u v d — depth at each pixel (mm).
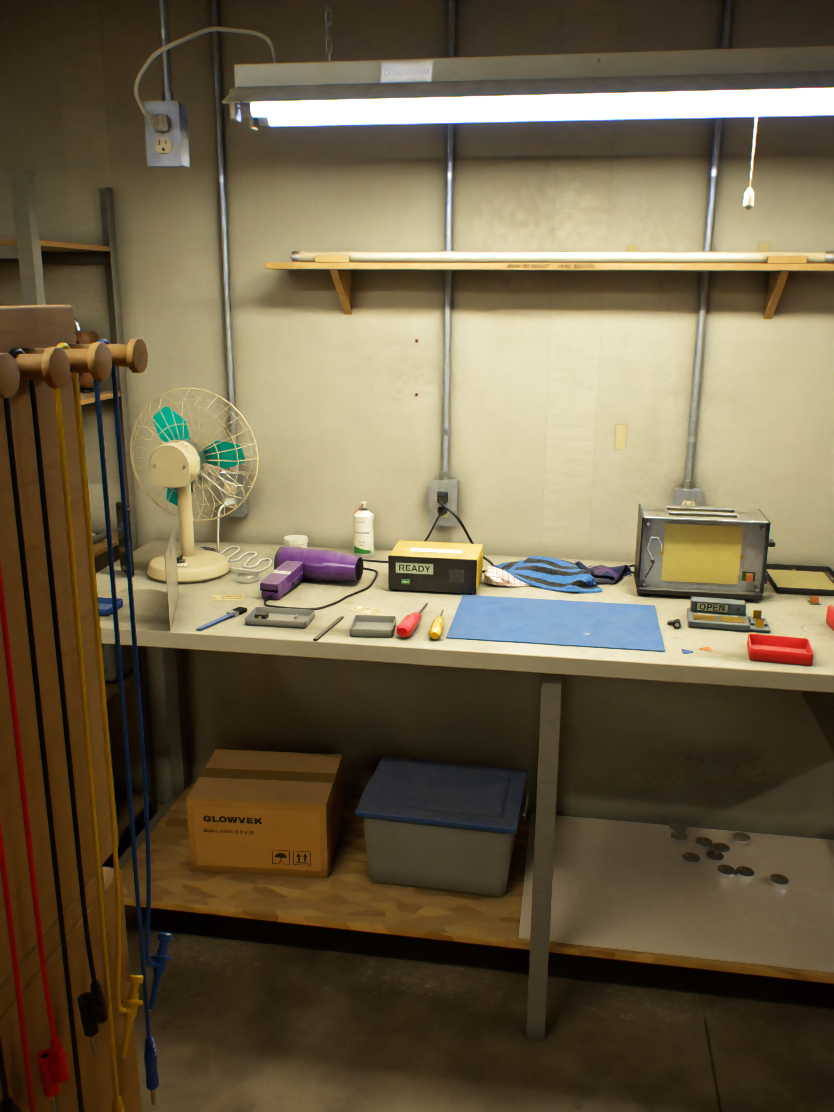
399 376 2422
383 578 2293
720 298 2253
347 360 2433
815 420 2290
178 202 2398
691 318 2275
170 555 2001
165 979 2263
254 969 2299
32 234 2075
